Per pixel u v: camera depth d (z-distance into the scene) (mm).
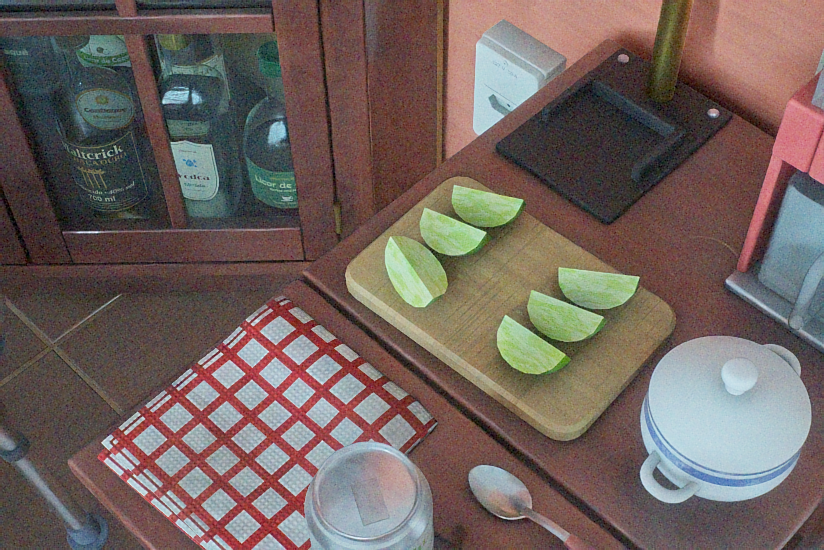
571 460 764
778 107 941
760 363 708
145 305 1425
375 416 776
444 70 1244
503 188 902
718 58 957
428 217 846
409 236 854
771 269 844
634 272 853
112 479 764
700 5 937
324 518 611
